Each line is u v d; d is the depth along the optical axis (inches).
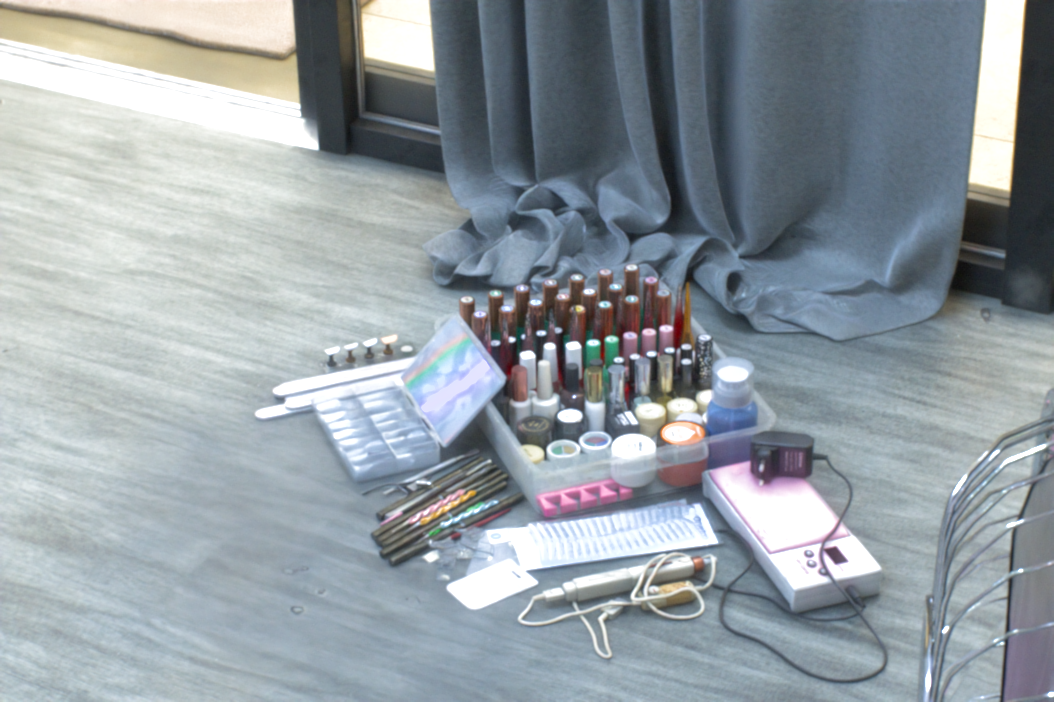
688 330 117.36
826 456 109.62
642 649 102.35
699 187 127.56
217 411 118.25
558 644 102.75
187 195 136.74
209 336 124.08
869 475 112.54
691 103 125.04
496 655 102.22
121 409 118.60
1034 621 32.17
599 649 102.41
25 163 140.42
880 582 104.78
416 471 113.63
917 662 101.24
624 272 121.07
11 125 144.53
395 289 127.58
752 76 123.53
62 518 111.14
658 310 119.13
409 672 101.43
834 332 122.61
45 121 144.87
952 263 122.56
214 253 131.19
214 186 137.56
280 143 141.80
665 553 107.90
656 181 128.23
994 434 115.11
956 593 105.04
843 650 102.00
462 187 133.67
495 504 110.63
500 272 127.51
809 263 128.54
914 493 111.27
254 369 121.36
